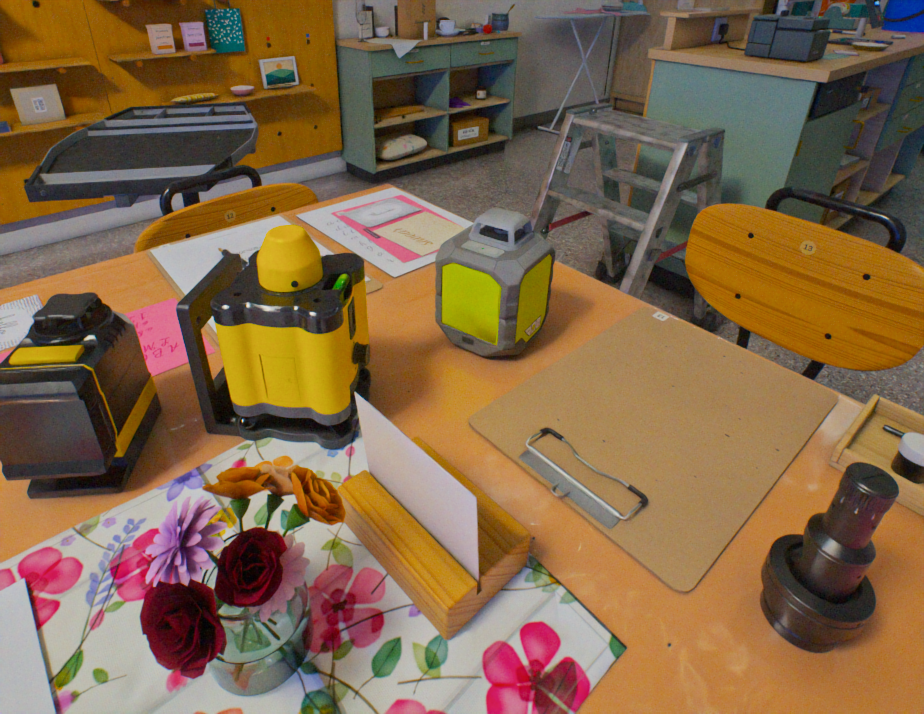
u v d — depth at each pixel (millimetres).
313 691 360
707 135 1537
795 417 581
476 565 382
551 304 781
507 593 418
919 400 1711
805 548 370
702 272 1052
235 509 348
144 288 813
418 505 420
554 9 4281
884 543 457
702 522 470
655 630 396
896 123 2554
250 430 554
